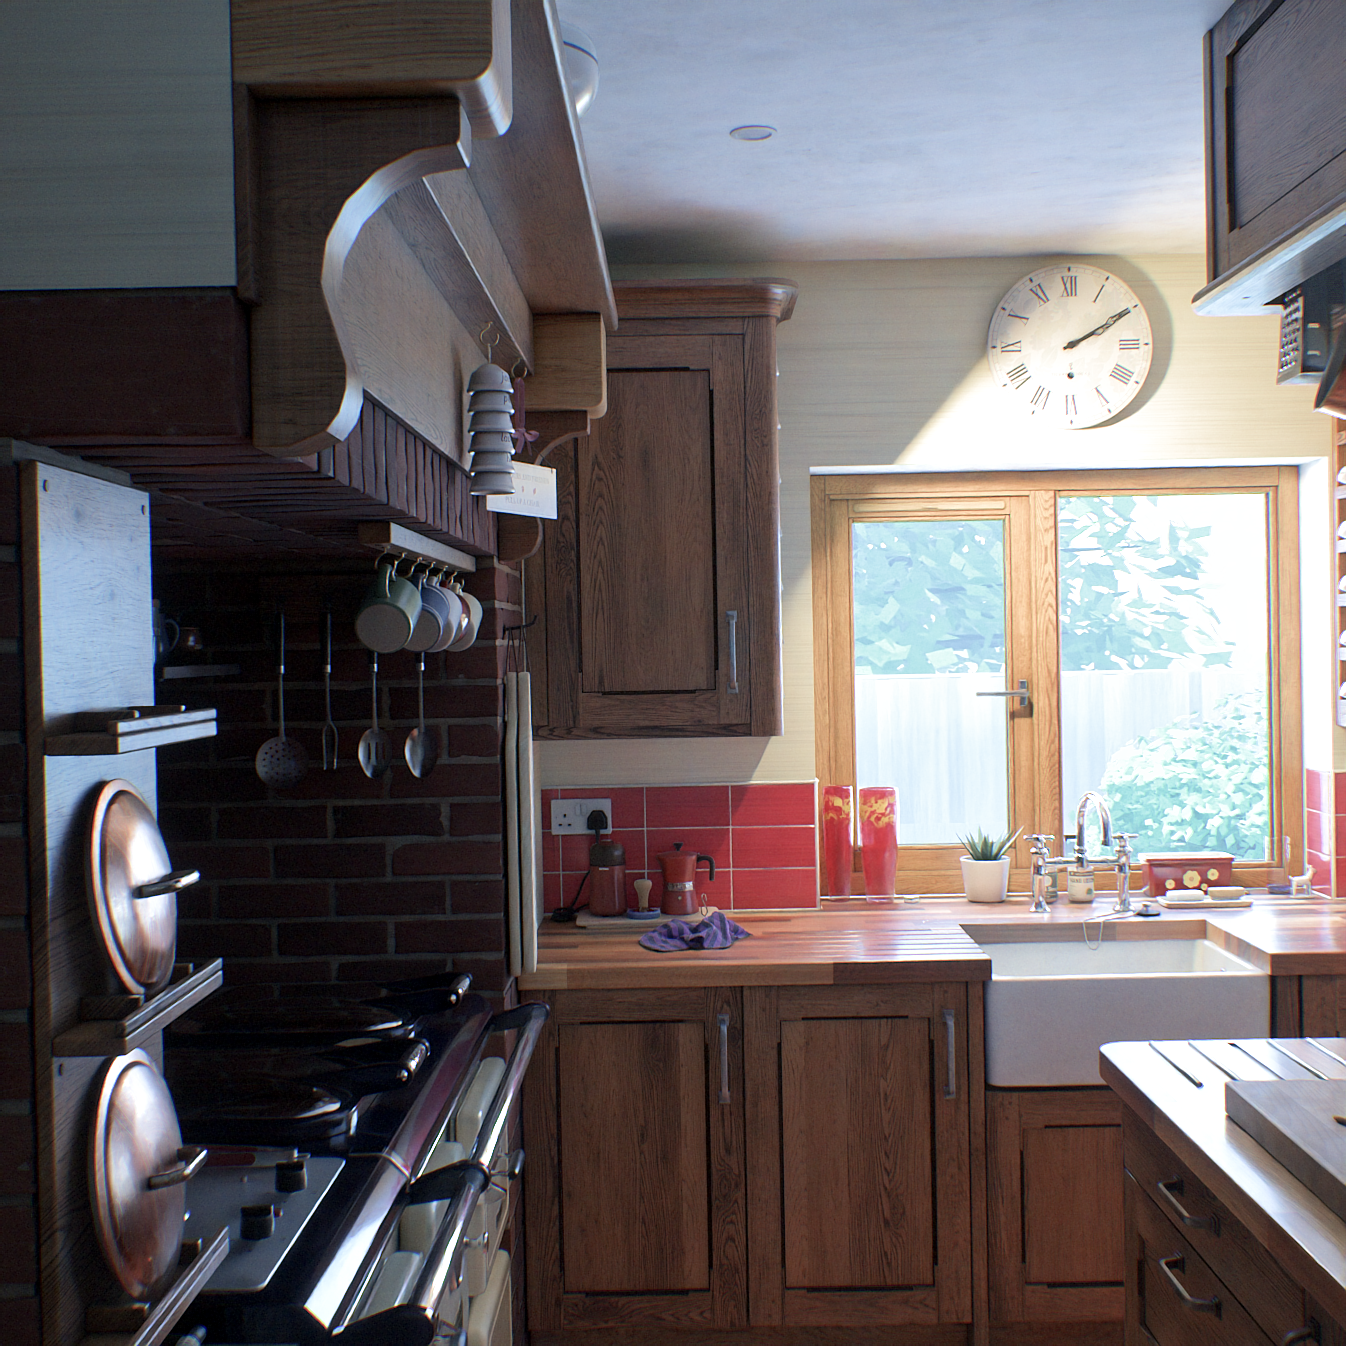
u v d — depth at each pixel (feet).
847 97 9.372
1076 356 13.265
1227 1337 7.071
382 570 7.668
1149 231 12.626
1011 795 14.120
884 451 13.391
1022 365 13.266
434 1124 7.937
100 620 4.906
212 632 10.543
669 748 13.432
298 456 4.780
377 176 4.577
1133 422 13.384
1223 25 8.230
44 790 4.457
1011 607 14.096
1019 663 14.089
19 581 4.446
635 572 12.292
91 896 4.626
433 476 7.957
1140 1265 8.484
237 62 4.408
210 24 4.406
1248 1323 6.799
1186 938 12.628
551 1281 11.374
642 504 12.284
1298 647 14.034
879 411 13.386
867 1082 11.378
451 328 8.328
